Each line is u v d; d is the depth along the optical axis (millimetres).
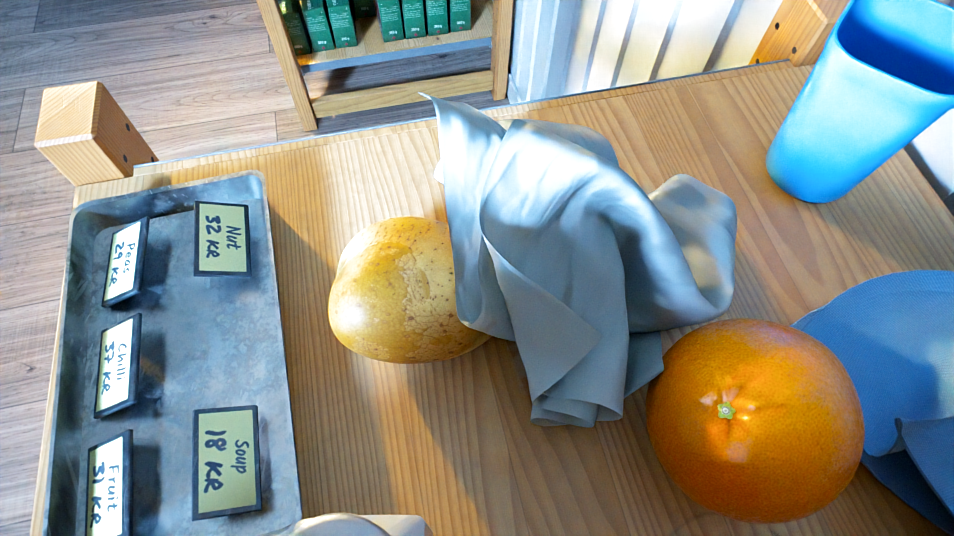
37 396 1084
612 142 361
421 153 355
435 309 246
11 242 1244
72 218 309
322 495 260
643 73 723
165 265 314
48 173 1333
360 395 282
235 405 277
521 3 1204
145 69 1496
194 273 288
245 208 320
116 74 1487
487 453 270
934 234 330
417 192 341
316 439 272
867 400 261
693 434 214
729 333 226
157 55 1521
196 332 295
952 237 330
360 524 167
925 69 294
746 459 202
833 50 264
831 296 311
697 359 223
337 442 272
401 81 1484
